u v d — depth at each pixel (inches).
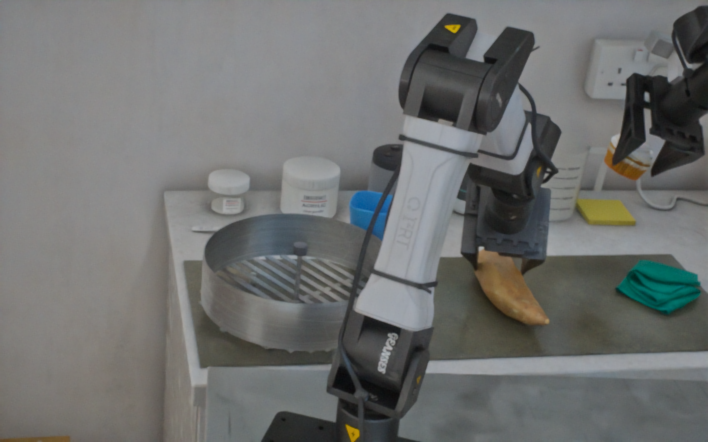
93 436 77.97
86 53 66.41
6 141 67.75
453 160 42.97
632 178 65.25
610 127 75.47
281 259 63.50
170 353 71.00
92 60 66.66
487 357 56.66
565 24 71.61
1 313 72.57
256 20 67.57
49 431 77.10
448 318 59.52
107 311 74.01
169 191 70.15
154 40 66.87
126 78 67.53
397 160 68.10
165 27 66.67
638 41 72.71
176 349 66.32
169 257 71.46
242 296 53.41
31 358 74.41
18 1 64.36
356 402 44.45
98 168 69.63
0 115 67.00
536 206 58.68
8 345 73.66
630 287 63.75
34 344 74.00
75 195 70.10
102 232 71.53
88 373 75.74
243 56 68.37
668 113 61.89
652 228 71.90
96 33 66.02
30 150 68.29
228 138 70.46
